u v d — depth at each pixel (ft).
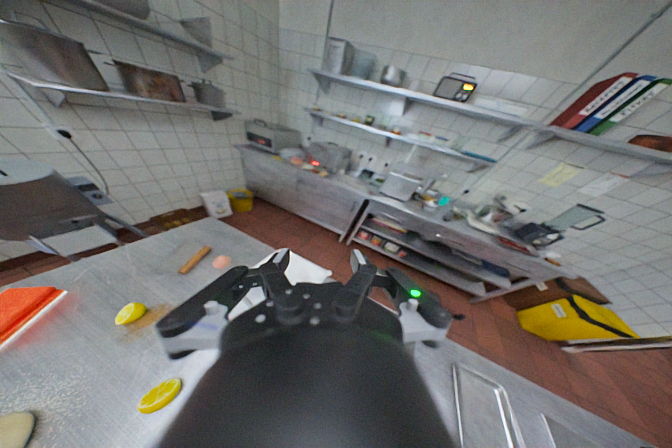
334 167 5.570
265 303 0.274
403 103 4.802
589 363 4.962
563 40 3.211
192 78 4.086
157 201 5.009
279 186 6.391
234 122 5.481
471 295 6.126
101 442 0.912
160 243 1.989
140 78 3.005
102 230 3.321
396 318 0.259
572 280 5.092
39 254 3.741
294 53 5.172
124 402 1.033
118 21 2.924
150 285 1.597
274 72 5.587
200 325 0.243
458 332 4.786
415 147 4.469
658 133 3.390
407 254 6.298
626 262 4.880
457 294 6.001
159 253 1.883
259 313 0.252
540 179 4.554
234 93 4.999
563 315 4.708
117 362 1.157
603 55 3.136
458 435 1.257
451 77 3.758
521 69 3.611
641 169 3.752
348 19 4.241
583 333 4.570
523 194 4.921
